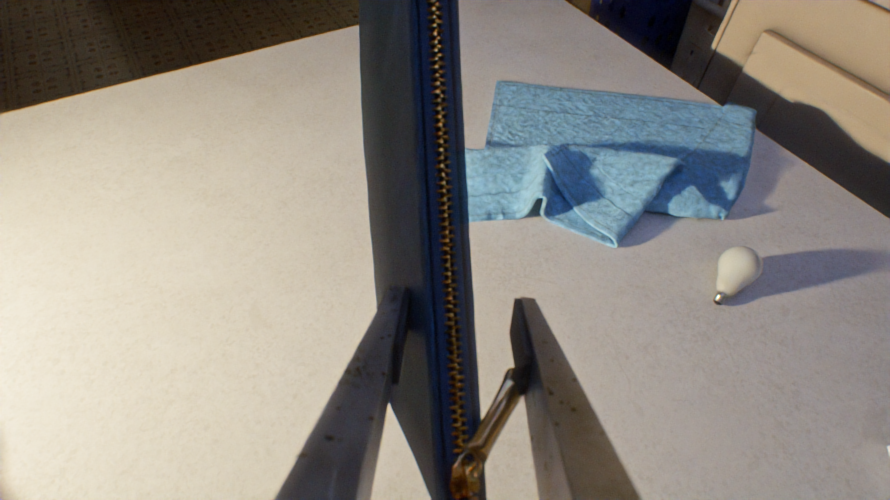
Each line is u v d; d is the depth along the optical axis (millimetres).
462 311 151
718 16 1438
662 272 647
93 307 590
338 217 688
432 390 149
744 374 563
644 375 559
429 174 152
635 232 688
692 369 565
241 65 904
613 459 104
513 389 153
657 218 705
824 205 731
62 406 518
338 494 90
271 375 545
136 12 2504
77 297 598
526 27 1017
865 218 718
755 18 988
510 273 639
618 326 596
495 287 625
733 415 534
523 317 159
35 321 576
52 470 480
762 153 798
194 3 2576
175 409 519
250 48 2335
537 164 711
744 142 792
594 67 935
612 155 724
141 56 2268
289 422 515
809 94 928
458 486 143
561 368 133
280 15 2529
